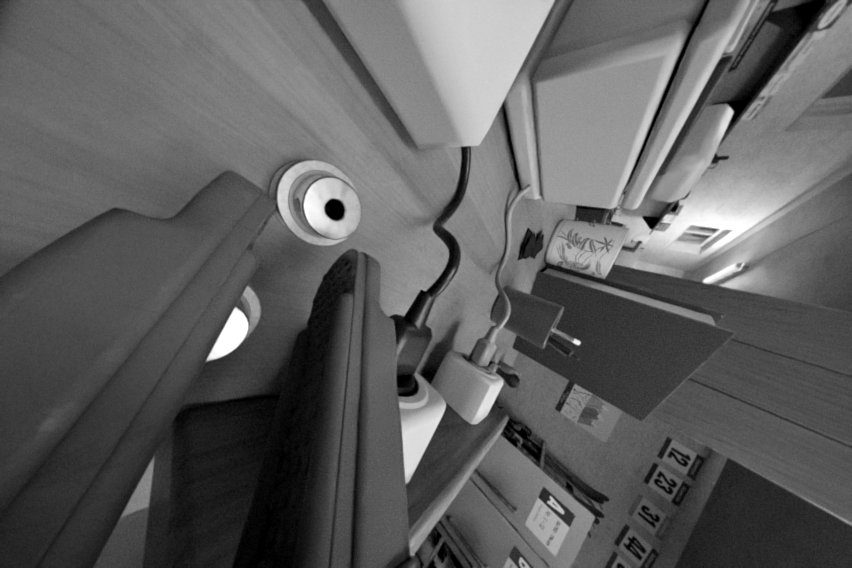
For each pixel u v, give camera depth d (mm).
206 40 63
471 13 67
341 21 73
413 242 161
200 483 72
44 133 51
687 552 1550
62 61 50
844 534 943
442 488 118
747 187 2200
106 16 52
